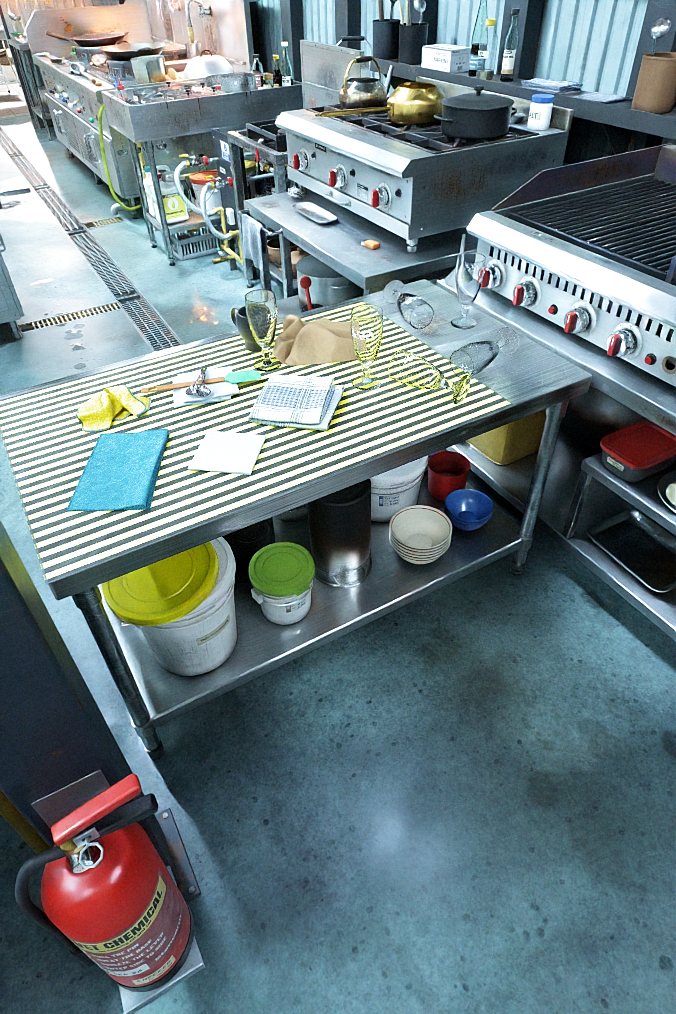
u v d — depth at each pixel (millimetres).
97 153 4597
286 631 1610
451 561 1775
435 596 1887
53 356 3055
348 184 2360
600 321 1495
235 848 1377
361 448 1281
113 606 1317
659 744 1528
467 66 2788
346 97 2497
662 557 1779
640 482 1596
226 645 1513
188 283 3670
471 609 1848
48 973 1217
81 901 836
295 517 1862
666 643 1743
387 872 1334
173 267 3857
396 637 1781
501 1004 1165
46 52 5380
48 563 1064
